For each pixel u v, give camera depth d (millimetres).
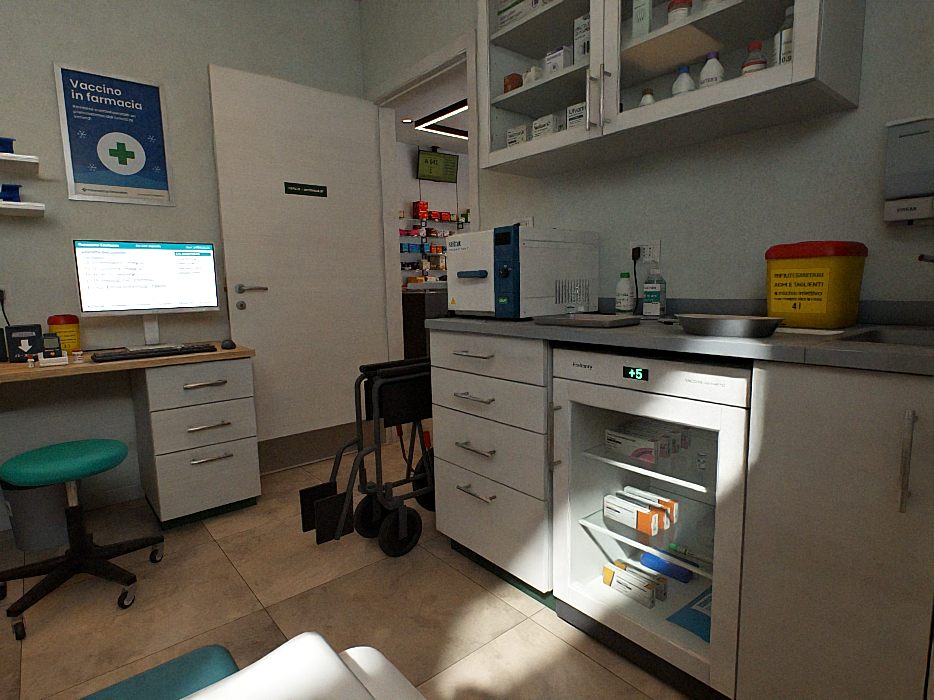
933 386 819
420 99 5595
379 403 1944
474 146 2423
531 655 1431
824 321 1234
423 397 2010
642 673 1357
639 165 1801
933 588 845
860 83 1312
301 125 2791
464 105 5265
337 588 1766
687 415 1167
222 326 2754
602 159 1832
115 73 2357
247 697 417
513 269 1608
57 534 2093
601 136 1542
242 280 2665
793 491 991
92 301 2185
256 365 2747
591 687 1314
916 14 1219
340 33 3030
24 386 2208
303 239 2852
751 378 1056
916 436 842
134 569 1914
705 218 1645
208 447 2244
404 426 3452
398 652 1454
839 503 934
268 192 2711
